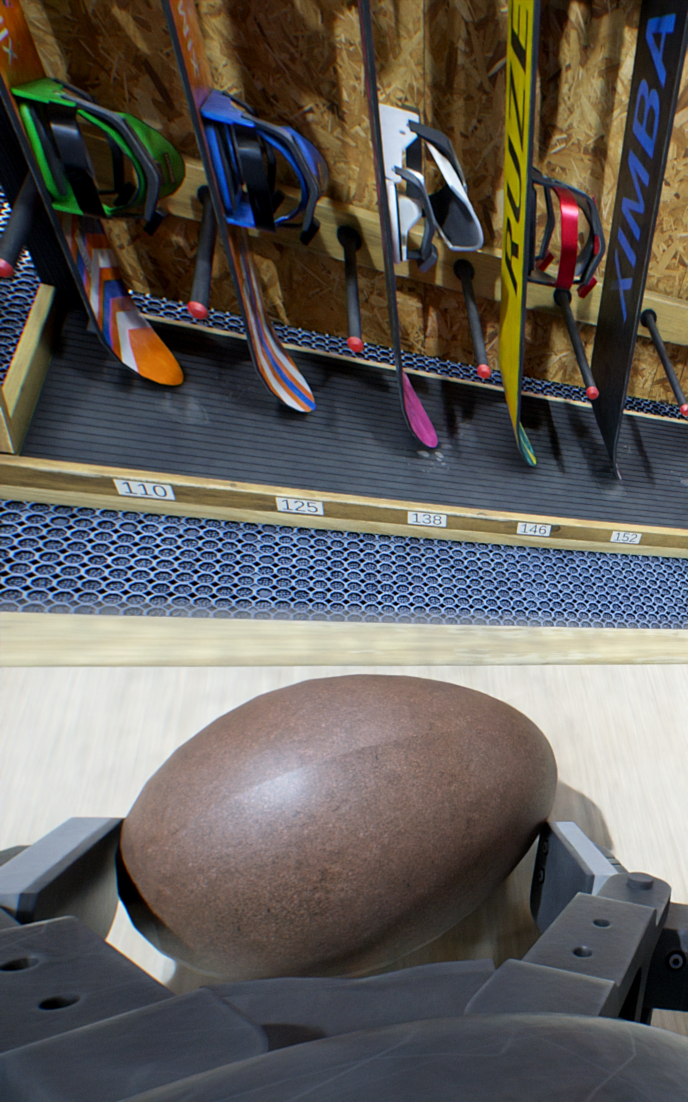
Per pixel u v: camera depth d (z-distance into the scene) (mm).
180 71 1001
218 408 1369
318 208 1348
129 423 1274
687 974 116
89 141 1214
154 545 1189
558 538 1495
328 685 127
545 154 1395
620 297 1388
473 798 126
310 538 1314
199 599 1160
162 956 141
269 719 118
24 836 146
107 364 1338
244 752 113
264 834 108
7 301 1401
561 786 191
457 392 1665
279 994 75
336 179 1349
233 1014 58
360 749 116
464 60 1263
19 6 1056
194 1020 56
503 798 133
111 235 1346
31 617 172
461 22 1227
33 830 147
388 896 116
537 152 1389
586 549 1543
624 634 235
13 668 164
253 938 110
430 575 1349
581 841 143
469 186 1405
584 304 1603
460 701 137
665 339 1722
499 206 1443
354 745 116
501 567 1435
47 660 168
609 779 198
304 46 1206
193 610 186
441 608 1310
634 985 95
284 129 1153
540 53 1281
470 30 1237
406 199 1282
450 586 1350
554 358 1724
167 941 111
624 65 1323
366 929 116
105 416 1266
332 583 1264
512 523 1426
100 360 1338
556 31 1264
